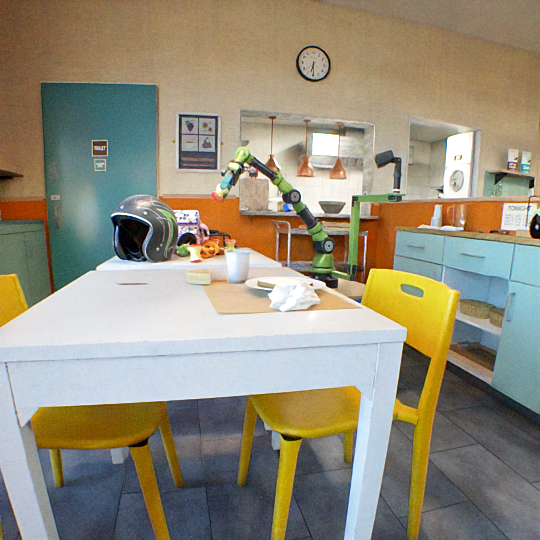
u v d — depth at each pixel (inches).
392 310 45.44
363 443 28.16
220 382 23.52
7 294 38.36
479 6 121.69
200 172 134.86
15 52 109.72
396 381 26.57
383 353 25.66
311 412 38.11
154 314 27.30
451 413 72.93
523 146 163.17
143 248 54.99
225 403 76.10
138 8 114.66
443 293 36.62
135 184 129.08
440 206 108.04
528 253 65.65
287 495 35.51
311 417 37.10
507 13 124.38
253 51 127.23
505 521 44.33
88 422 34.40
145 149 126.63
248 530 43.94
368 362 25.65
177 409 72.90
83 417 35.24
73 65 115.01
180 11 117.92
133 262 57.66
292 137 287.70
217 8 120.28
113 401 22.23
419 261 101.10
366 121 143.74
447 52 142.99
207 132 131.48
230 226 143.09
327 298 34.05
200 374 23.08
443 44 141.69
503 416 71.25
